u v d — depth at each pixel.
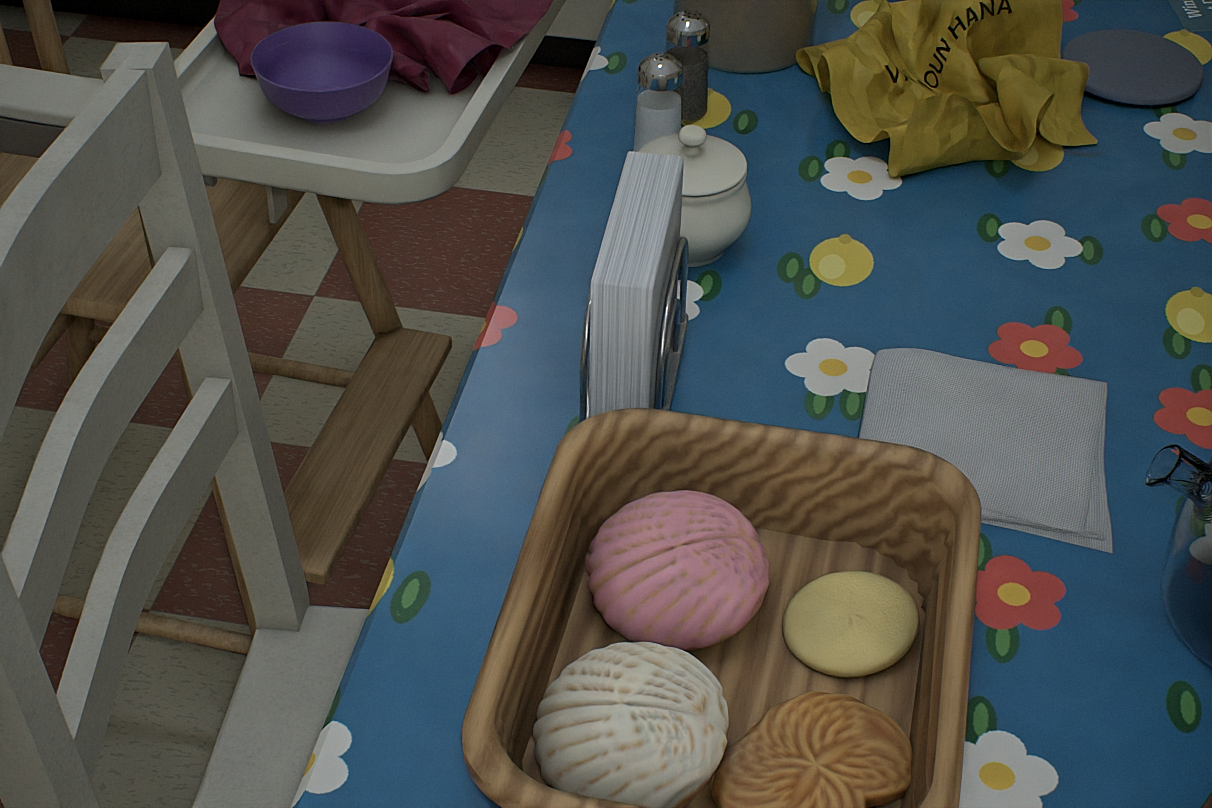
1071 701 1.040
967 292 1.331
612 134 1.485
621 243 1.147
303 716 1.428
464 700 1.032
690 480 1.129
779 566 1.109
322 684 1.453
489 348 1.272
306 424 2.394
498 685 0.953
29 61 3.082
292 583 1.473
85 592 2.160
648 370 1.151
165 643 2.101
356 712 1.024
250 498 1.409
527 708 0.998
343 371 2.148
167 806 1.929
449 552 1.121
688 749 0.943
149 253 1.612
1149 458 1.198
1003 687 1.047
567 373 1.253
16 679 1.005
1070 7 1.662
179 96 1.231
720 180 1.306
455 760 1.000
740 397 1.237
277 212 1.751
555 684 0.985
